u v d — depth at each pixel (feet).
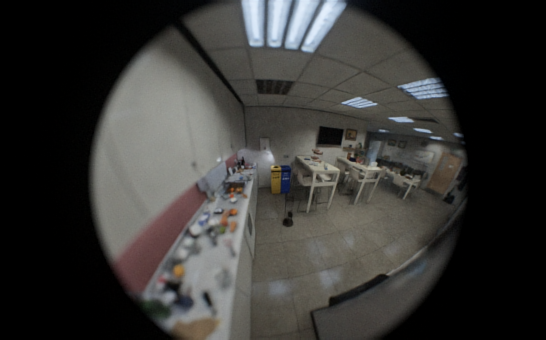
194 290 1.409
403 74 1.717
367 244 4.842
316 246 5.175
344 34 1.229
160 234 1.766
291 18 1.069
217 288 1.552
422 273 0.391
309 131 9.415
